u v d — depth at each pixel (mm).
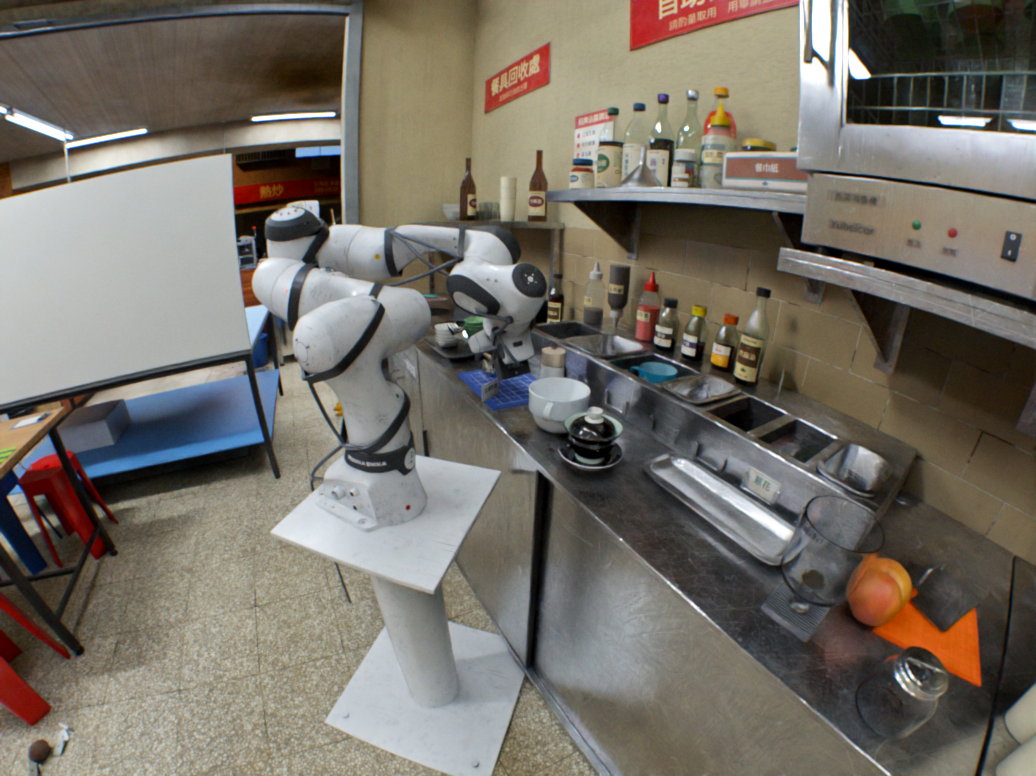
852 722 265
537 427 841
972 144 208
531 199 1432
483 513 1066
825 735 296
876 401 658
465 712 995
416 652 860
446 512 736
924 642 321
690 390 846
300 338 501
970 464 491
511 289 689
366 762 823
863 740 244
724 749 433
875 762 221
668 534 554
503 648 1214
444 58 1712
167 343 1457
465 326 1353
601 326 1230
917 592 392
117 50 1567
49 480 1057
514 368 867
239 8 1101
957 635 314
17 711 540
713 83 785
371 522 682
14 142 2113
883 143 285
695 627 473
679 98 887
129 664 883
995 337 426
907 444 594
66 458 1072
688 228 1001
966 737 208
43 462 1132
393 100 1704
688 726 499
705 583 467
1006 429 426
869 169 309
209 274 1459
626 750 672
